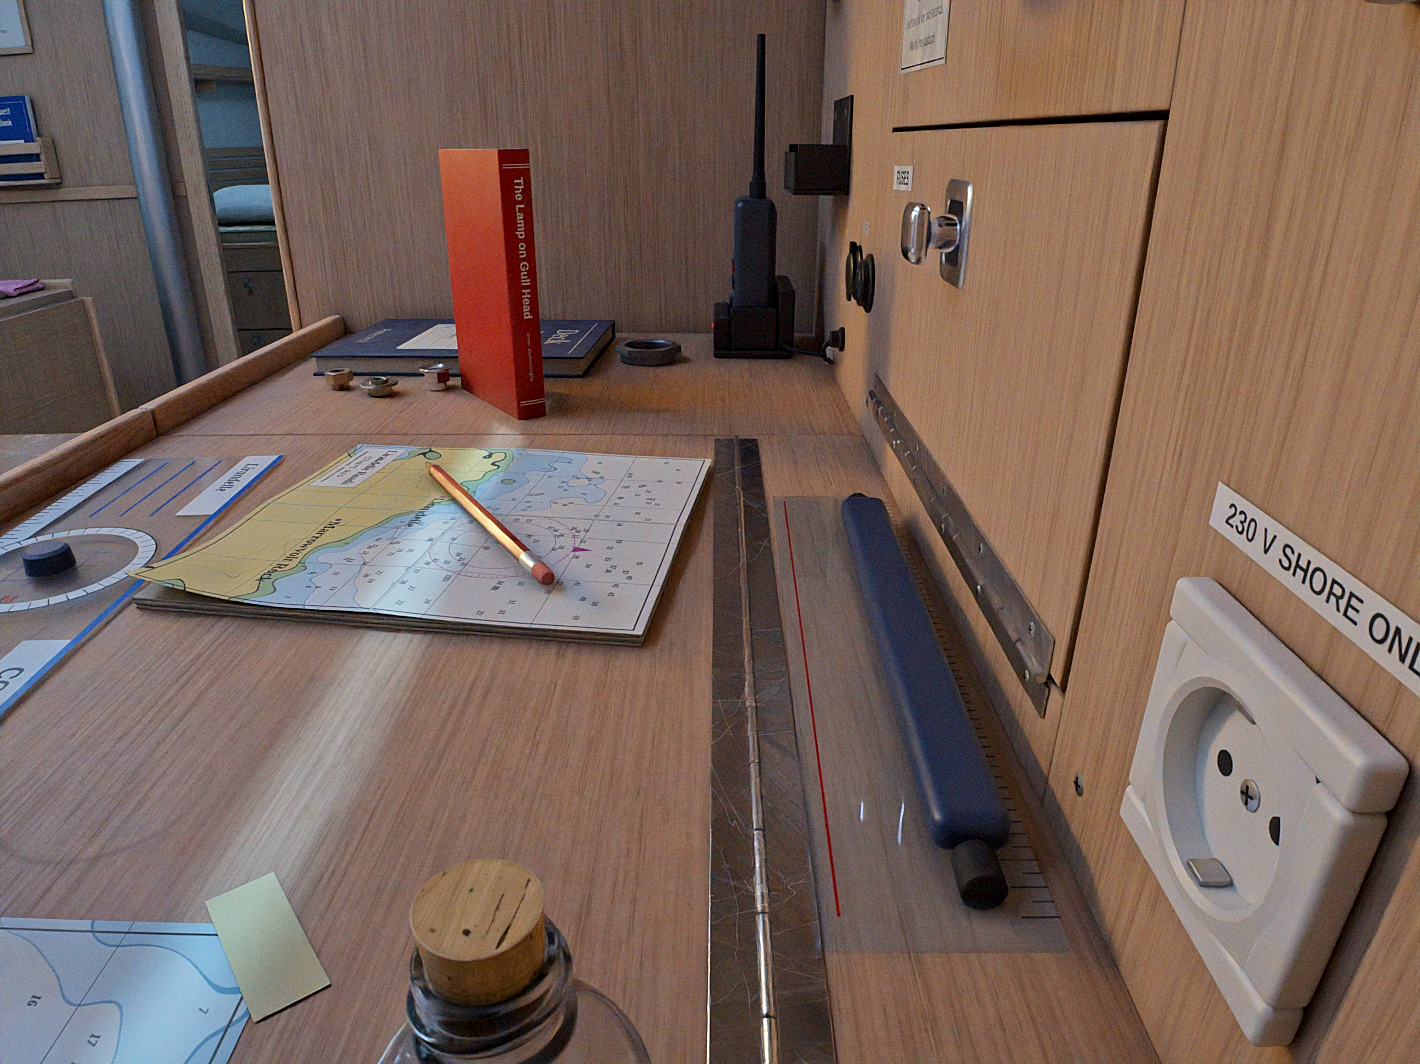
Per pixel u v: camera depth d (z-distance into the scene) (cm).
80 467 52.4
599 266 89.5
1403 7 11.9
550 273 89.8
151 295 259.9
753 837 25.4
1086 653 23.4
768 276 79.5
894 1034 19.7
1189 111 18.0
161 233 242.2
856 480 52.3
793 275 89.8
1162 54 19.0
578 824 26.0
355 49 81.5
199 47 411.7
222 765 28.2
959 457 35.7
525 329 61.0
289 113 83.7
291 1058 18.9
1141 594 20.4
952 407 36.8
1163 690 17.7
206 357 267.5
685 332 92.2
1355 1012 12.8
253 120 451.7
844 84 68.5
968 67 34.3
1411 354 12.0
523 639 35.6
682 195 86.8
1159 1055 18.8
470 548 41.8
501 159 56.3
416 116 83.9
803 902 23.2
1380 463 12.7
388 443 58.5
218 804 26.5
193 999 20.2
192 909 22.7
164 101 238.2
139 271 257.0
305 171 85.9
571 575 39.5
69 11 228.4
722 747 29.2
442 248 88.9
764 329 79.9
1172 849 17.2
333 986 20.7
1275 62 15.0
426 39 81.2
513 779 27.8
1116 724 21.6
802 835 25.5
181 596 37.6
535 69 82.2
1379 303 12.7
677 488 49.3
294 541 42.7
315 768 28.1
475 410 65.6
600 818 26.2
